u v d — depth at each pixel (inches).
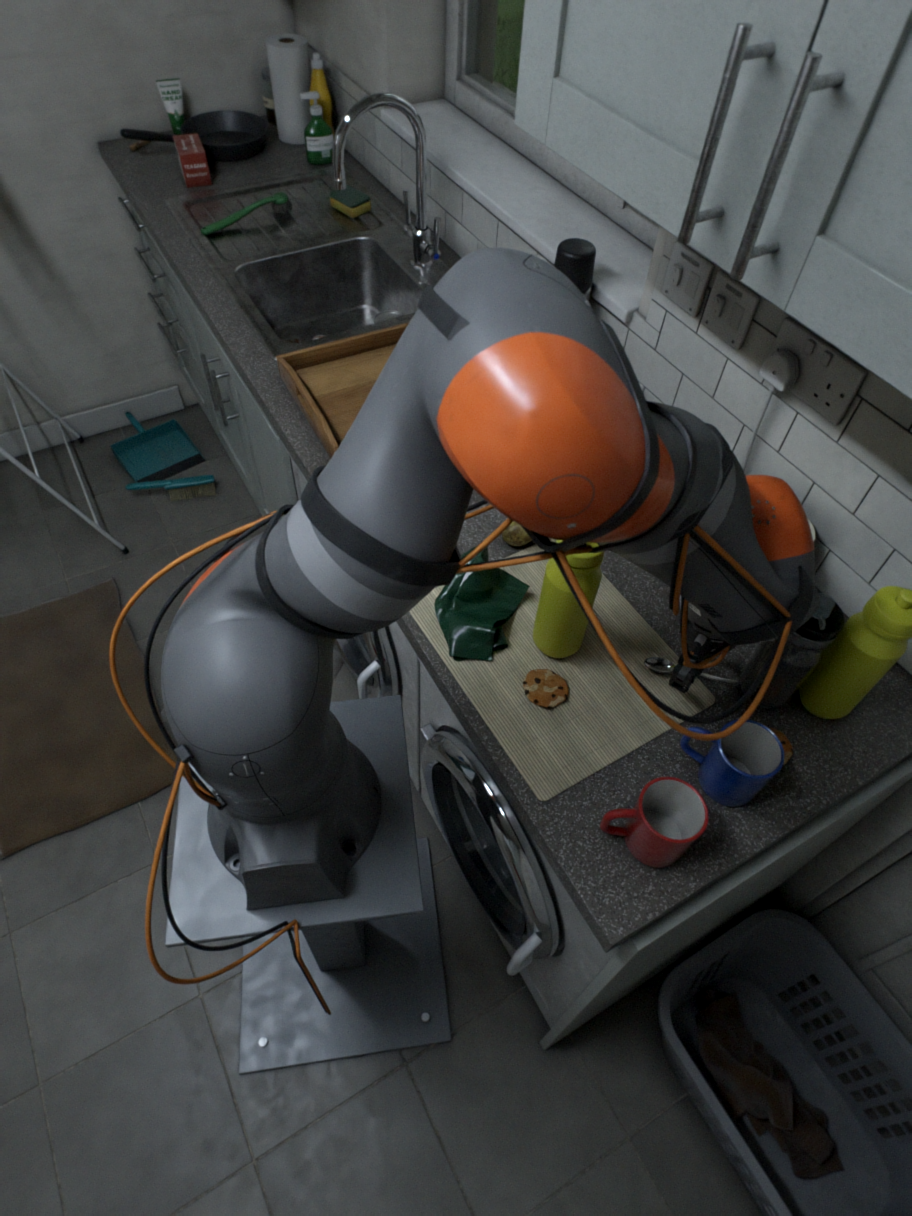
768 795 38.54
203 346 83.27
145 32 78.32
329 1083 60.42
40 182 82.98
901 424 38.09
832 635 35.92
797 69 23.56
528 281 19.20
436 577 24.09
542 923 47.80
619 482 18.98
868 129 22.67
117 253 91.97
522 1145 58.43
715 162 27.44
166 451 105.16
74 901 68.27
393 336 60.49
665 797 36.23
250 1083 60.24
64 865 70.14
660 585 46.90
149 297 92.79
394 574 22.96
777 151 23.30
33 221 85.25
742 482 25.58
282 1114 59.07
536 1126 59.20
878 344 24.57
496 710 40.87
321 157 80.96
